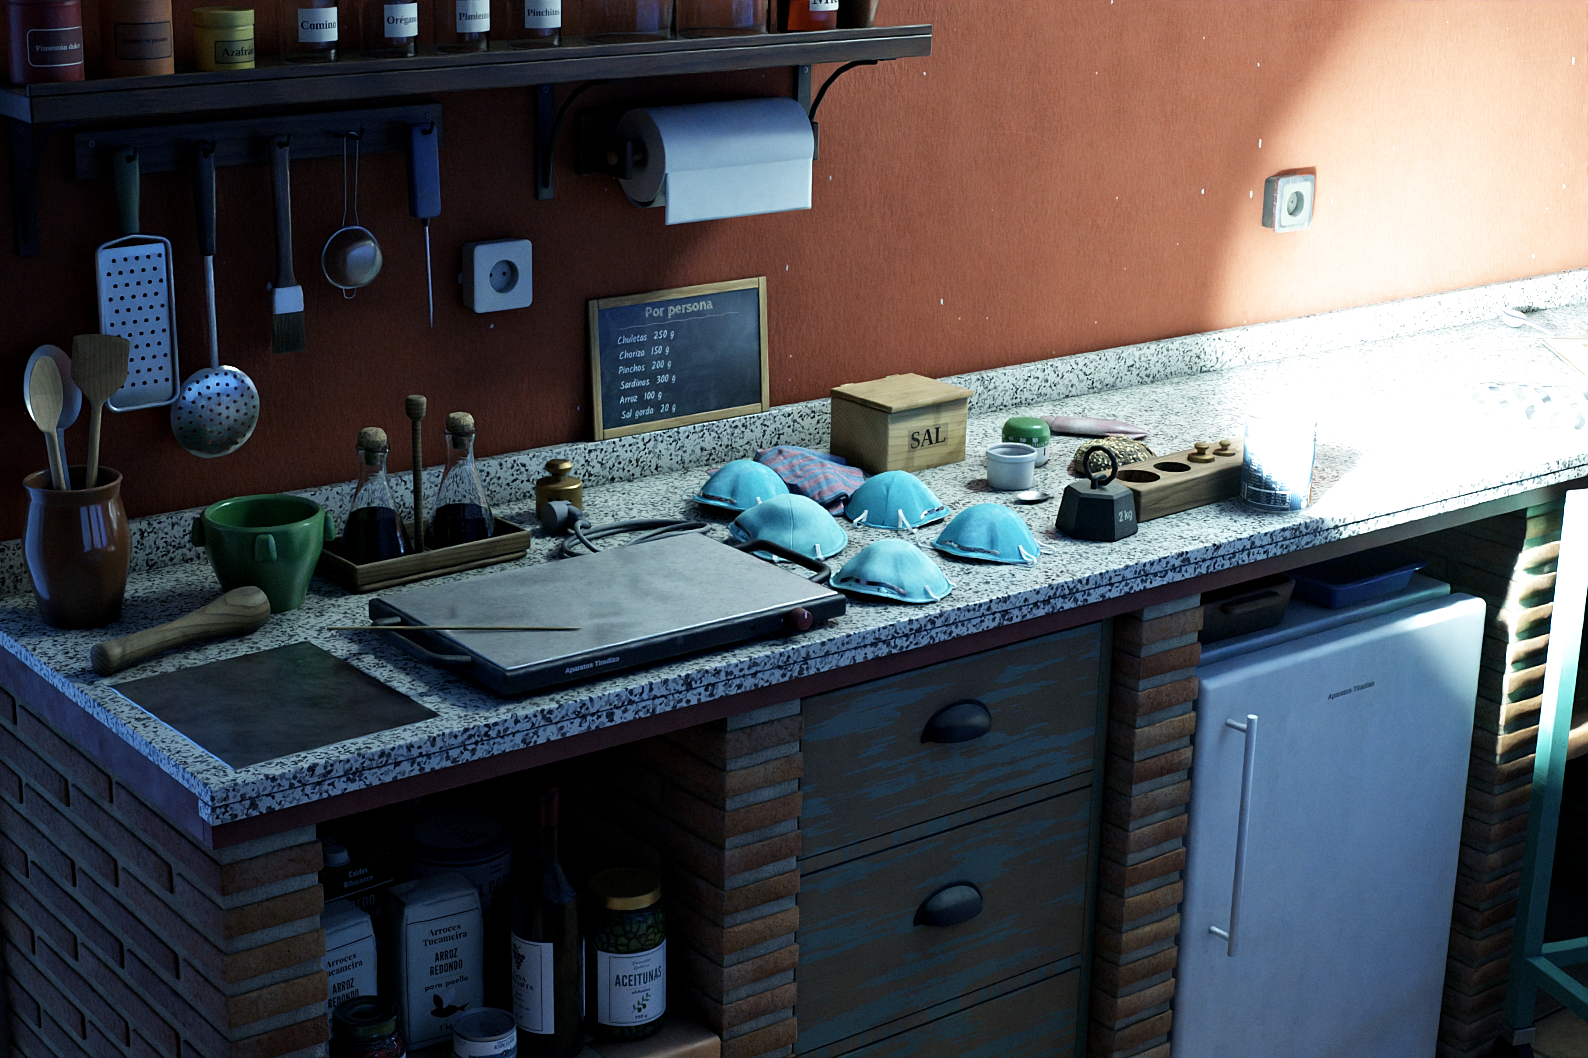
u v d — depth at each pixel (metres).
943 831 2.860
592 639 2.478
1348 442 3.377
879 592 2.694
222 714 2.358
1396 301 3.990
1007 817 2.914
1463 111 3.997
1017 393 3.511
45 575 2.543
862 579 2.703
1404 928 3.404
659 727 2.501
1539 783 3.437
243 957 2.271
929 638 2.685
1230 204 3.714
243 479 2.827
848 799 2.749
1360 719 3.223
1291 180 3.734
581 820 2.823
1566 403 3.515
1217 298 3.747
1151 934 3.067
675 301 3.127
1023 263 3.485
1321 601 3.271
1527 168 4.137
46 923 2.639
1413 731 3.301
